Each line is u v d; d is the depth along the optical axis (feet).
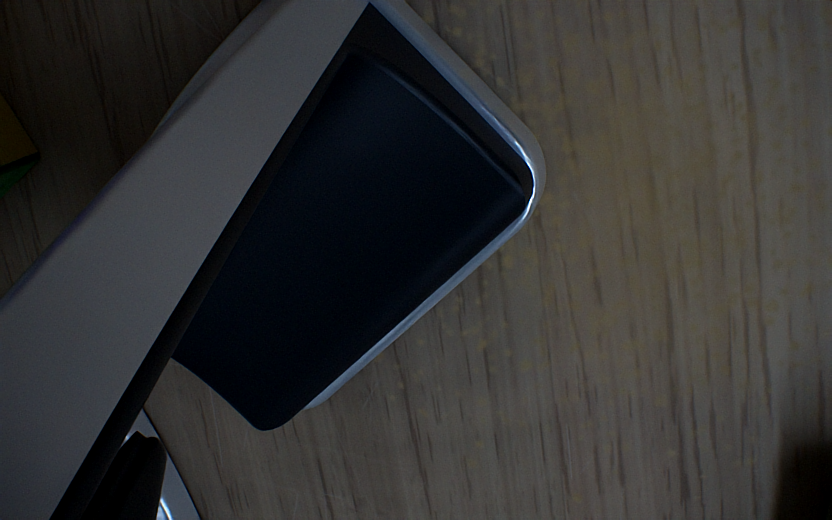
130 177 0.231
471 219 0.466
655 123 0.486
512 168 0.457
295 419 0.632
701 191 0.491
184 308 0.213
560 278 0.534
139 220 0.222
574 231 0.522
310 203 0.480
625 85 0.482
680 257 0.507
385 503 0.633
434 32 0.499
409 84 0.439
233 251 0.498
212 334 0.535
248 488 0.669
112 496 0.190
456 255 0.478
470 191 0.461
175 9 0.551
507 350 0.562
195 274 0.224
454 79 0.477
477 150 0.451
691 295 0.513
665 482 0.560
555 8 0.481
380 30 0.456
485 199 0.460
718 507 0.554
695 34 0.463
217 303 0.521
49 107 0.606
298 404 0.548
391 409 0.604
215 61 0.516
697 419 0.538
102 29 0.572
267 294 0.515
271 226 0.489
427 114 0.447
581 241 0.521
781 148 0.469
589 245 0.522
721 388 0.526
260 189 0.274
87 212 0.211
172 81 0.569
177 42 0.558
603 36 0.478
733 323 0.510
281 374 0.538
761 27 0.449
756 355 0.513
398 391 0.597
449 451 0.601
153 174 0.239
